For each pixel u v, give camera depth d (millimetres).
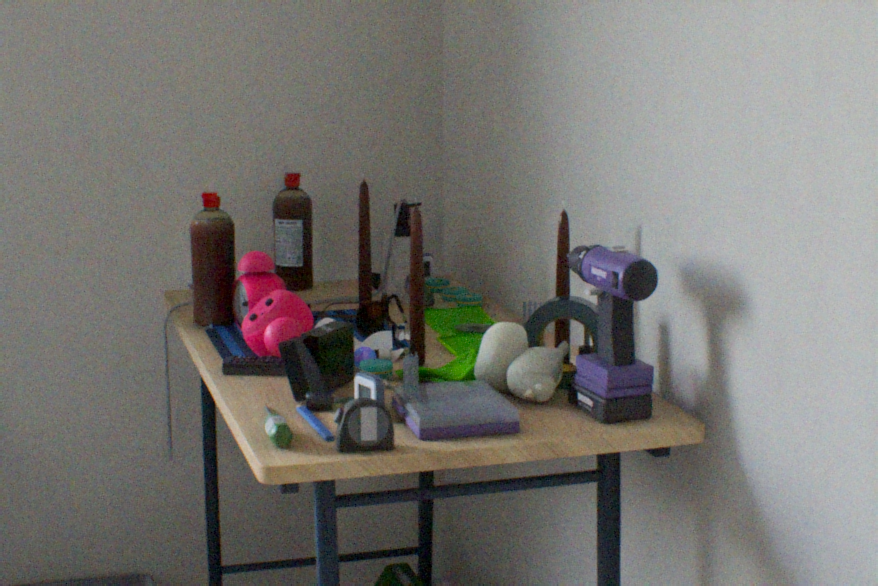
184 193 2916
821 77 1593
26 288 2856
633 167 2117
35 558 2960
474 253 2891
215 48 2880
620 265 1842
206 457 2823
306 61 2939
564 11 2341
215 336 2403
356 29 2957
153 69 2851
